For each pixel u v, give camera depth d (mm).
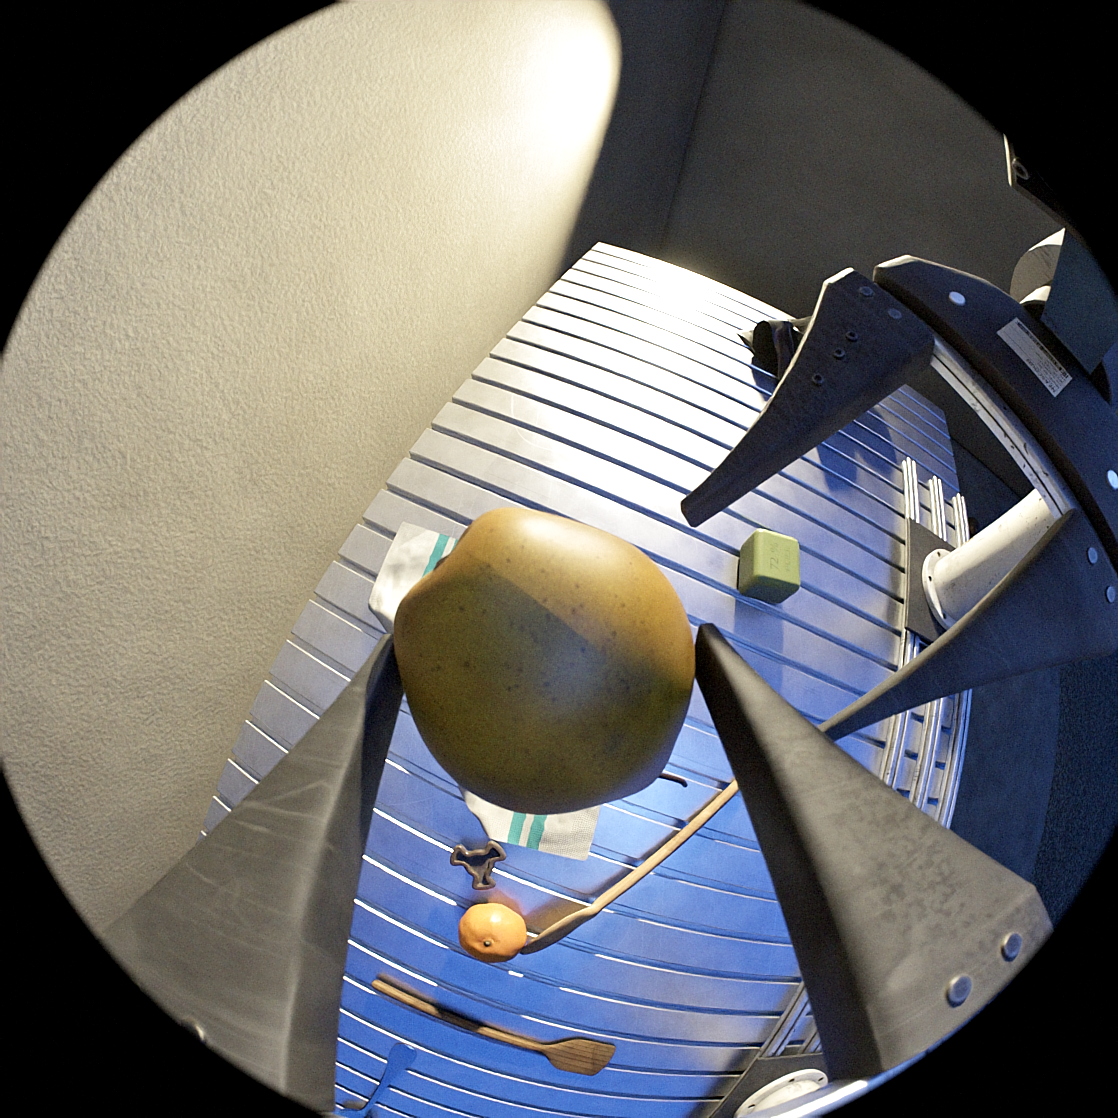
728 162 1369
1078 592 58
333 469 598
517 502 514
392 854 337
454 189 491
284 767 58
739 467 109
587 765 74
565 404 568
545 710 71
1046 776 1139
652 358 627
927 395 1825
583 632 74
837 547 526
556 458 530
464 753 74
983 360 80
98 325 167
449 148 420
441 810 362
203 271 243
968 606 430
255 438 422
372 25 165
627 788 88
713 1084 229
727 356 661
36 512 166
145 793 353
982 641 71
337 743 65
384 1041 235
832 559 518
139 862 324
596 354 617
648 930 328
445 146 411
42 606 188
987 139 548
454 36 253
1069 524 63
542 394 571
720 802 376
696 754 407
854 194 1211
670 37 605
